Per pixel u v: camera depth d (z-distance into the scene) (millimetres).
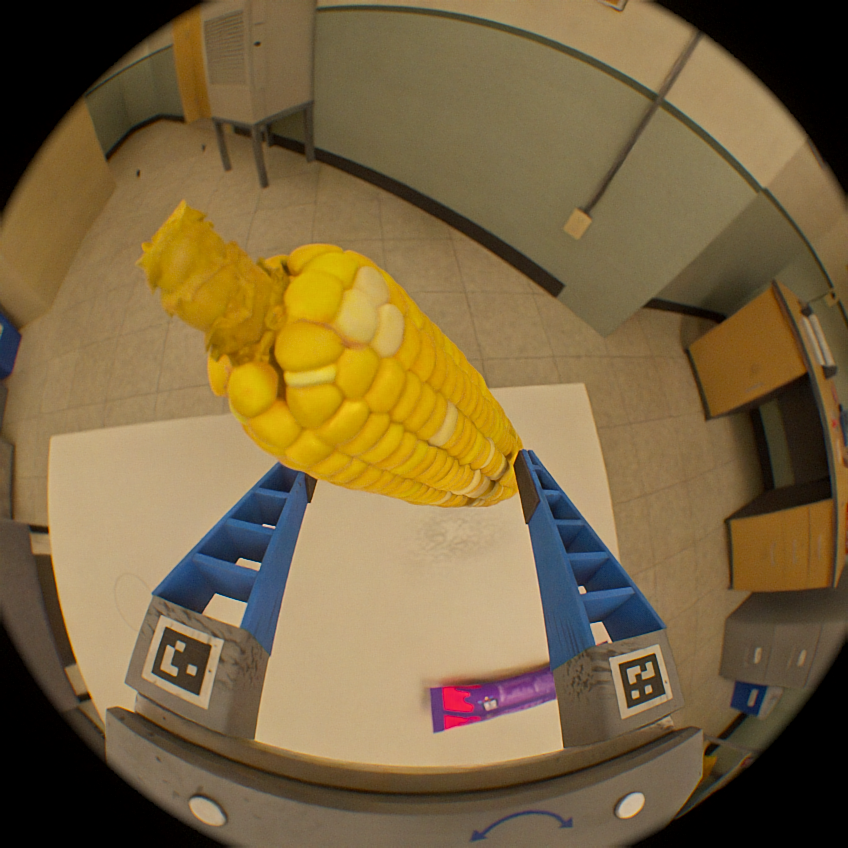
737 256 994
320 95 1033
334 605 269
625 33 296
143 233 1169
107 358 965
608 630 70
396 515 304
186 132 1522
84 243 1092
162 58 766
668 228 784
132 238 1150
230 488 283
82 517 230
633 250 947
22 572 223
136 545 242
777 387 896
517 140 871
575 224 1001
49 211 639
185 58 868
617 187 799
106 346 977
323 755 209
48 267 814
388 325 52
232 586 61
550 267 1265
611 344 1364
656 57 315
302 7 469
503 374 1216
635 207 813
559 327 1332
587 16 304
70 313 969
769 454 1309
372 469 66
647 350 1405
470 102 817
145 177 1310
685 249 792
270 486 84
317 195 1368
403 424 62
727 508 1242
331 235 1295
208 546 61
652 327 1465
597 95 560
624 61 396
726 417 1414
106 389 932
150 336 1031
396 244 1327
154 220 1203
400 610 278
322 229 1299
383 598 279
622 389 1301
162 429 284
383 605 277
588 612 67
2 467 563
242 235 1235
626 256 987
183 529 261
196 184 1316
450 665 266
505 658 275
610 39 347
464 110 860
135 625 212
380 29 613
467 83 747
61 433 824
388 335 52
